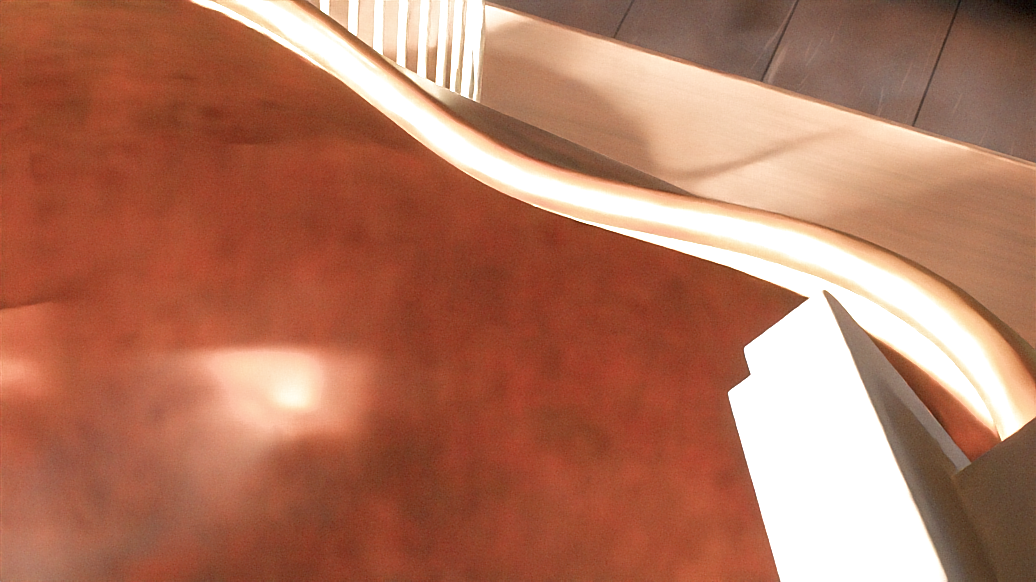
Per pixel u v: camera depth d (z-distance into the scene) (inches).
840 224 18.35
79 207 14.60
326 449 15.10
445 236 14.69
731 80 19.35
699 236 10.71
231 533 15.09
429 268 14.82
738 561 14.39
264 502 15.11
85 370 14.95
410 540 15.04
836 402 4.39
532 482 14.90
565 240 14.44
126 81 13.63
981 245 18.29
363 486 15.09
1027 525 4.26
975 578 3.92
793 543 4.18
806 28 74.49
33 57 13.16
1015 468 4.45
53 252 14.71
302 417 15.10
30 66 13.28
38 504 14.92
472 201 14.48
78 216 14.63
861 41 74.24
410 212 14.65
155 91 13.78
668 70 19.39
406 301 14.92
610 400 14.71
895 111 72.24
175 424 15.07
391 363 15.02
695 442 14.51
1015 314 17.84
